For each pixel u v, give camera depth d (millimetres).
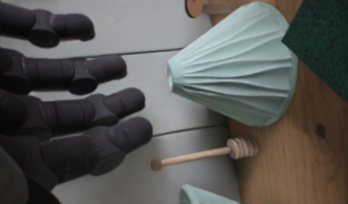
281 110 149
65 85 152
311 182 137
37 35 146
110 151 125
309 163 137
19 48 215
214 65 149
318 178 131
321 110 122
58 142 112
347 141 109
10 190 53
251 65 142
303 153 141
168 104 241
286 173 161
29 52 216
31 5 221
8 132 110
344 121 109
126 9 241
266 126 178
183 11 255
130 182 224
